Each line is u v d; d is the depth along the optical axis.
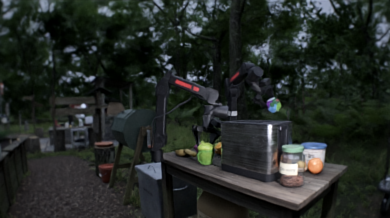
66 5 15.592
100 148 3.070
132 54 21.719
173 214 1.254
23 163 2.819
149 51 23.445
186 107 11.513
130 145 2.246
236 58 8.145
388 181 1.403
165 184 1.228
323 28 5.061
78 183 2.722
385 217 1.375
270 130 0.715
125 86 8.234
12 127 12.182
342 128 3.990
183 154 1.190
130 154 4.729
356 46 7.393
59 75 31.357
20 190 2.187
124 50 20.840
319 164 0.739
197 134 1.015
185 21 17.895
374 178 2.334
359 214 1.556
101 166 2.960
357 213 1.583
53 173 3.085
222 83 26.671
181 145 5.737
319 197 0.721
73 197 2.223
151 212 1.531
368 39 6.893
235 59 8.150
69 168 3.459
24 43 17.241
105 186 2.681
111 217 1.834
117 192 2.491
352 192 2.058
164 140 1.060
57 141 4.763
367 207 1.642
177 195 1.481
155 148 1.054
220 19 13.353
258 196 0.642
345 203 1.832
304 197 0.563
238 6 8.093
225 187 0.825
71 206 1.980
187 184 1.528
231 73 8.284
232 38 8.179
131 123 2.254
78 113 5.034
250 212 1.873
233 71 8.211
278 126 0.746
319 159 0.753
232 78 1.362
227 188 0.816
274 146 0.724
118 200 2.246
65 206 1.960
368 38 6.890
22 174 2.701
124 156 4.615
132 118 2.261
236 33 8.119
